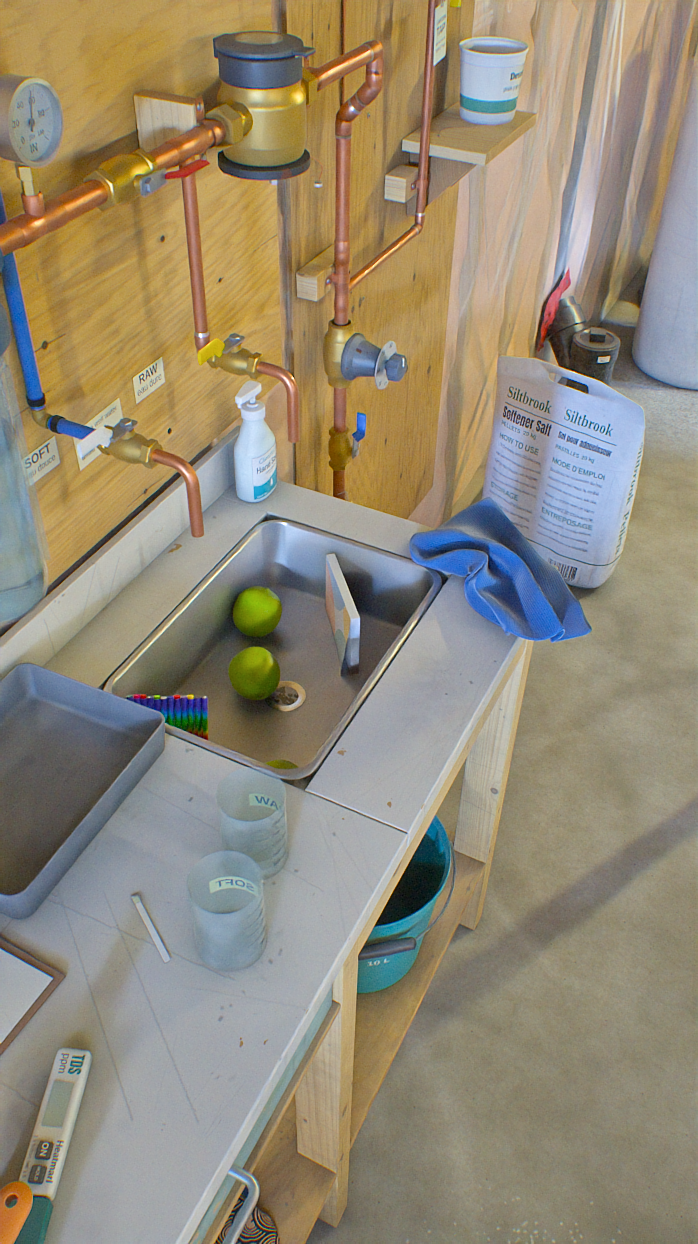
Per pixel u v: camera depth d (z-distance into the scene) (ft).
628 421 7.717
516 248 8.466
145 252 3.916
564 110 8.546
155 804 3.589
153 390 4.253
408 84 5.561
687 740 7.571
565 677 8.031
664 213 10.692
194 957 3.161
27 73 3.116
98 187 3.106
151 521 4.463
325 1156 4.583
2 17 2.966
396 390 6.875
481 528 4.779
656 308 11.117
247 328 4.791
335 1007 3.579
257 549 4.811
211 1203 2.990
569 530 8.421
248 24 4.046
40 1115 2.755
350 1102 4.362
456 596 4.444
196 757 3.749
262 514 4.856
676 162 10.332
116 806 3.533
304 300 5.268
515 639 4.250
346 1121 4.422
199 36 3.797
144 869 3.391
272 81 3.621
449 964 6.204
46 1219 2.582
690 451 10.469
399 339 6.631
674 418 10.942
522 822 6.993
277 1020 3.017
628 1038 5.884
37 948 3.173
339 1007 3.586
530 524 8.655
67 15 3.186
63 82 3.260
